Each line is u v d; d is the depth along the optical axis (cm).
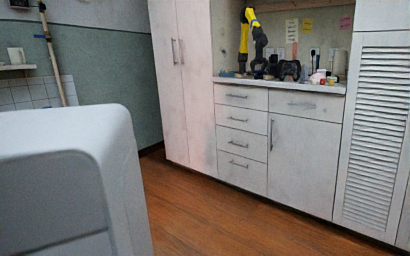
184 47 179.6
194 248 136.4
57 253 40.5
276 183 162.5
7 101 153.2
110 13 206.2
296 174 151.8
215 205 175.4
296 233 149.0
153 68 254.4
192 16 167.7
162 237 144.1
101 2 198.6
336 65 155.5
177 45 183.3
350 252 134.9
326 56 174.5
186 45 177.9
